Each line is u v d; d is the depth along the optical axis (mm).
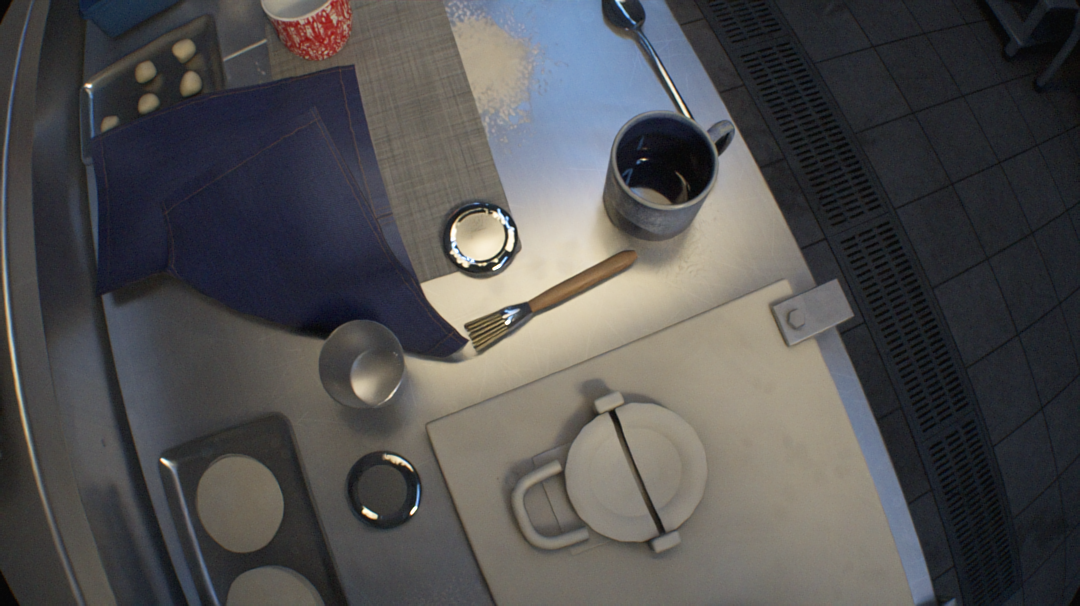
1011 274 1582
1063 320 1552
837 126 1703
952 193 1632
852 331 1545
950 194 1631
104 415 615
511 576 601
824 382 642
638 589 598
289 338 670
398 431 650
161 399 654
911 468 1469
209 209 695
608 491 608
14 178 226
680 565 603
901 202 1623
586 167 713
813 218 1609
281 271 673
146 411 650
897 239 1600
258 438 643
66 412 538
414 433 650
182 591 622
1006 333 1544
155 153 707
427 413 654
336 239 686
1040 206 1631
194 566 604
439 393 659
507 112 727
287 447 641
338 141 715
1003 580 1392
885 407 1503
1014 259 1592
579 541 595
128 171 705
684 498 598
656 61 731
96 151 695
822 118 1746
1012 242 1603
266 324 673
